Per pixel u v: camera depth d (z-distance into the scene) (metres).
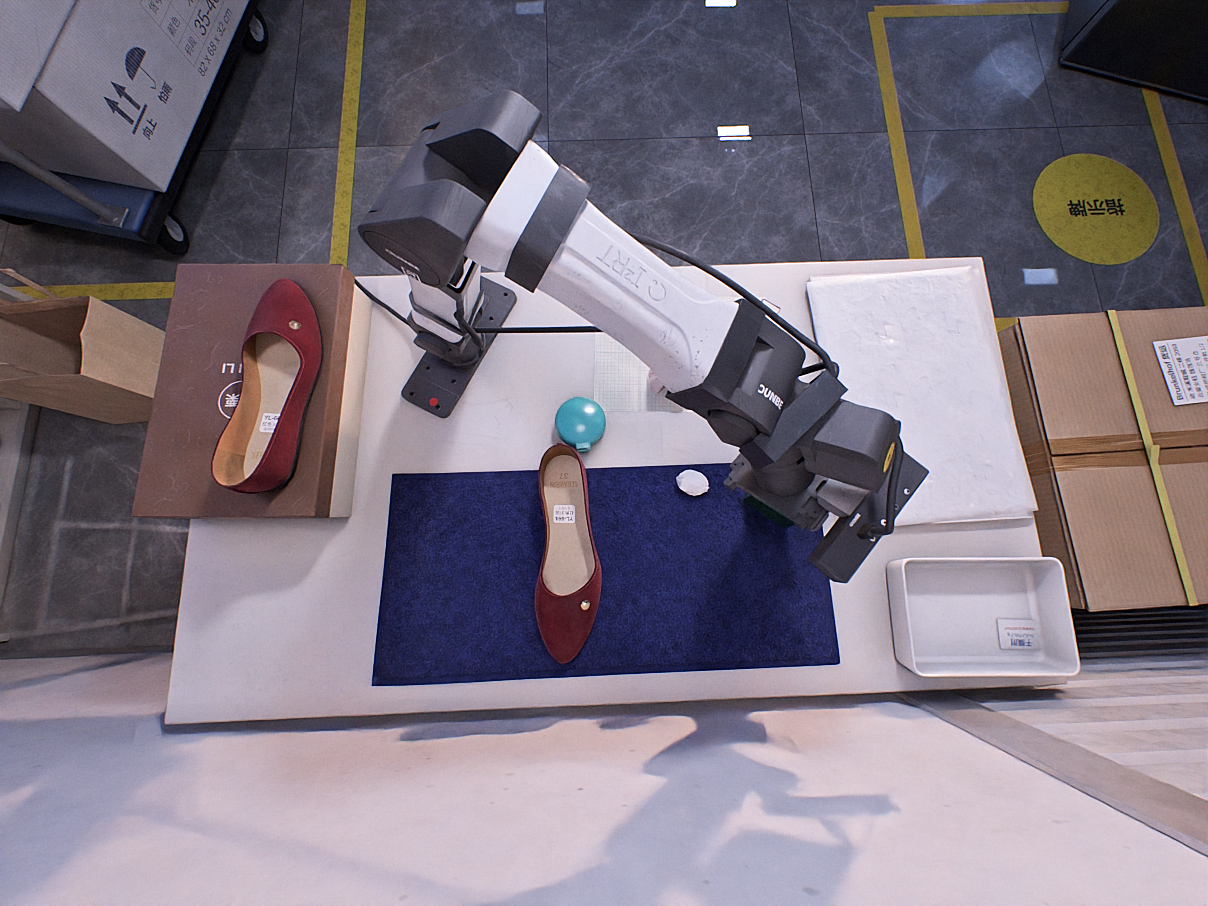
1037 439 0.798
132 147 1.262
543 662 0.641
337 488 0.644
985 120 1.685
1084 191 1.632
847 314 0.728
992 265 1.578
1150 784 0.404
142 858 0.370
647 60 1.723
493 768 0.501
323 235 1.582
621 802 0.424
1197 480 0.767
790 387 0.378
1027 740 0.499
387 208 0.316
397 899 0.315
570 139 1.658
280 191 1.612
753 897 0.304
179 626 0.651
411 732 0.613
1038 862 0.326
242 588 0.660
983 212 1.615
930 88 1.708
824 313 0.728
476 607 0.654
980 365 0.714
